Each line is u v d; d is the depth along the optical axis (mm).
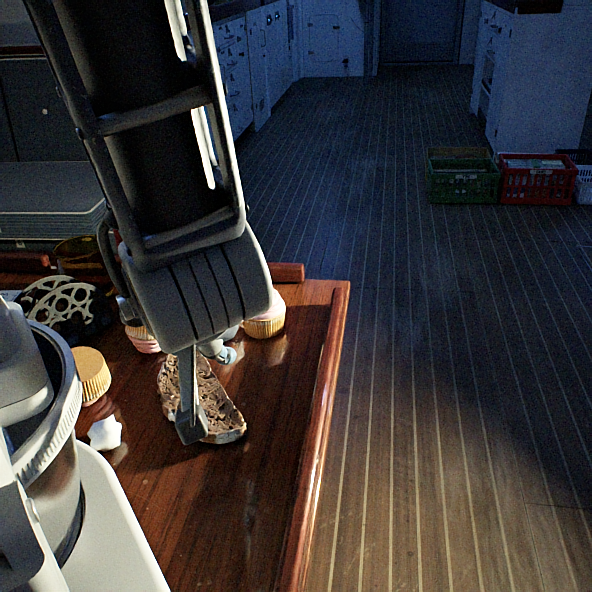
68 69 194
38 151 2110
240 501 503
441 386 1730
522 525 1297
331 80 6317
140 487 521
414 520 1321
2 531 246
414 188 3231
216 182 287
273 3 4820
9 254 905
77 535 441
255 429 580
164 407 595
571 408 1621
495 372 1776
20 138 2099
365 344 1937
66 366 396
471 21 6613
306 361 676
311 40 6344
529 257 2437
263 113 4695
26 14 2597
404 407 1656
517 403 1649
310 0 6130
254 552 459
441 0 6636
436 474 1436
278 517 487
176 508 499
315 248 2607
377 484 1417
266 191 3296
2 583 250
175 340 300
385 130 4360
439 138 4118
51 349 431
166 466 542
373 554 1250
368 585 1189
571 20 3070
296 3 6056
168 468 540
